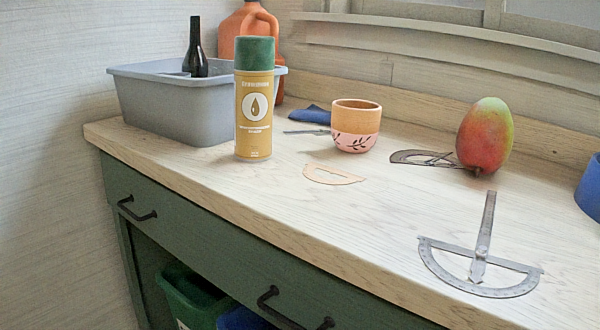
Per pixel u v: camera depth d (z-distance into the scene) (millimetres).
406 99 911
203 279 1173
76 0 708
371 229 444
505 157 581
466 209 501
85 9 733
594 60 566
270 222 463
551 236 434
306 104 1048
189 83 597
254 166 609
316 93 1081
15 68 649
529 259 387
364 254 396
